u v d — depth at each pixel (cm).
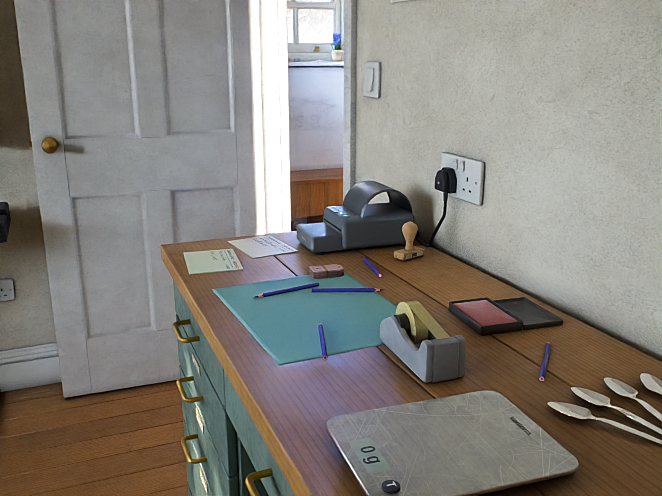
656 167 92.3
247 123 259.9
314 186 474.0
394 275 127.9
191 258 137.9
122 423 246.8
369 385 85.5
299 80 491.0
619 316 101.5
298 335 100.6
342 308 111.3
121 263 258.5
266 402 81.3
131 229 256.4
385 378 87.3
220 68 252.2
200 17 245.0
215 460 123.4
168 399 263.9
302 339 99.2
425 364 84.8
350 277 126.7
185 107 251.5
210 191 263.2
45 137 236.4
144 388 272.6
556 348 96.1
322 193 477.7
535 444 69.3
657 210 92.9
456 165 136.2
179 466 221.0
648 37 91.2
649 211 94.2
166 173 254.2
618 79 96.8
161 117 248.3
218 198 265.0
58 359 274.9
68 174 242.2
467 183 133.8
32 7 224.5
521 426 72.6
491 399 78.3
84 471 218.4
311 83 495.0
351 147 184.0
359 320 106.2
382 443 69.5
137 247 259.0
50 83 232.4
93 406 258.7
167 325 270.2
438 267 132.6
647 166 93.7
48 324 271.7
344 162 189.3
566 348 96.1
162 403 260.9
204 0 244.0
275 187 274.2
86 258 253.4
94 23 233.5
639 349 98.6
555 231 112.8
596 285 105.3
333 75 499.9
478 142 130.7
